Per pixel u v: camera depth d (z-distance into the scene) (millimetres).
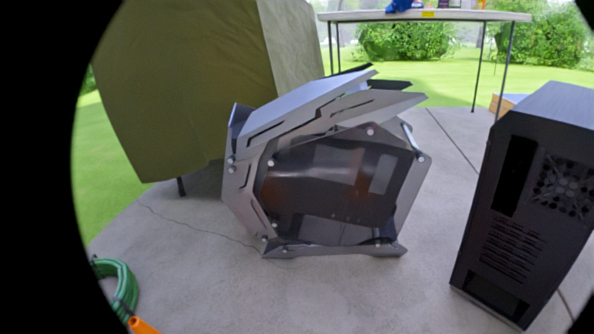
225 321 559
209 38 690
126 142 881
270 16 734
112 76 749
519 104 397
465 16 1226
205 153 865
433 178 1106
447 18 1695
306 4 1261
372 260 720
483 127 1655
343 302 605
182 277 673
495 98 1910
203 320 557
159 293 618
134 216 931
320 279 669
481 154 1295
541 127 345
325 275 680
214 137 834
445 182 1072
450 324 534
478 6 1272
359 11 1257
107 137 2159
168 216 932
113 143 1978
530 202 395
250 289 643
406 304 590
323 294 627
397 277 663
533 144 745
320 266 709
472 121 1771
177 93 775
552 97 444
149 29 678
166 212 955
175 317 558
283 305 601
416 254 731
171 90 773
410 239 786
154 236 827
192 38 687
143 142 876
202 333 527
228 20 661
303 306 598
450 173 1137
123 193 1222
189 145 870
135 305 572
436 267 684
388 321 554
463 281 573
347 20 1754
